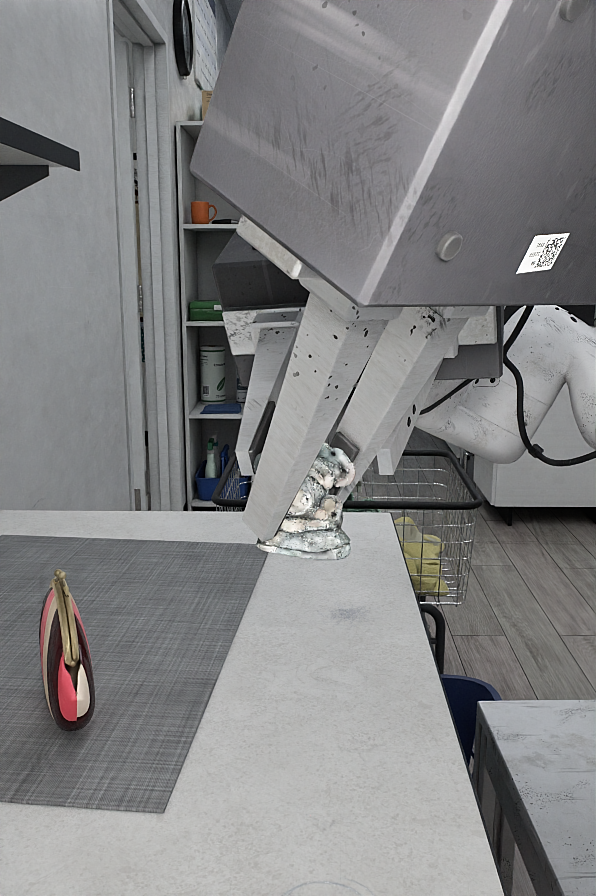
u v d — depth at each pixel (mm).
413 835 539
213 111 186
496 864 515
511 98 153
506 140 161
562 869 642
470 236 174
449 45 144
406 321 245
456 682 1928
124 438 2606
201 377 4006
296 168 171
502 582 3192
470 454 4339
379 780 595
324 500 261
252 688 721
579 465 3770
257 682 731
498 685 2427
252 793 581
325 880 500
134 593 917
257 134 178
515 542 3638
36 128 1766
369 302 165
